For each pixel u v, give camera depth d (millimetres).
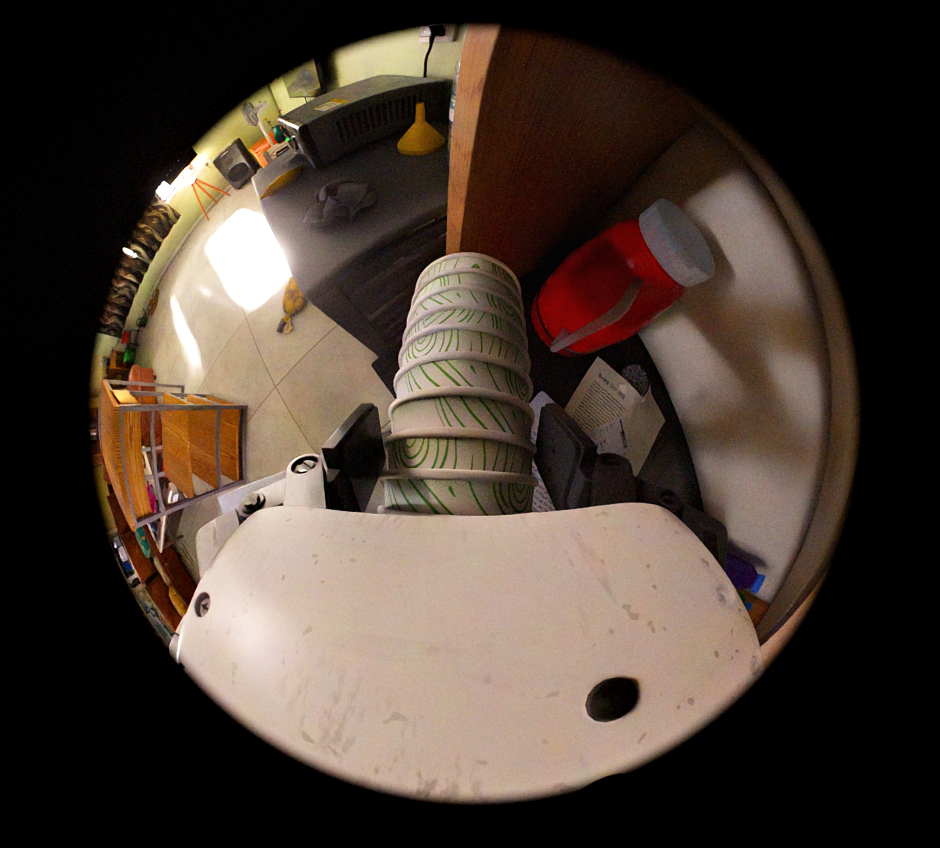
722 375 238
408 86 106
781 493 152
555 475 87
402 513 81
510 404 102
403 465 92
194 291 863
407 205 239
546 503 351
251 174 764
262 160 667
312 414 1089
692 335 260
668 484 389
